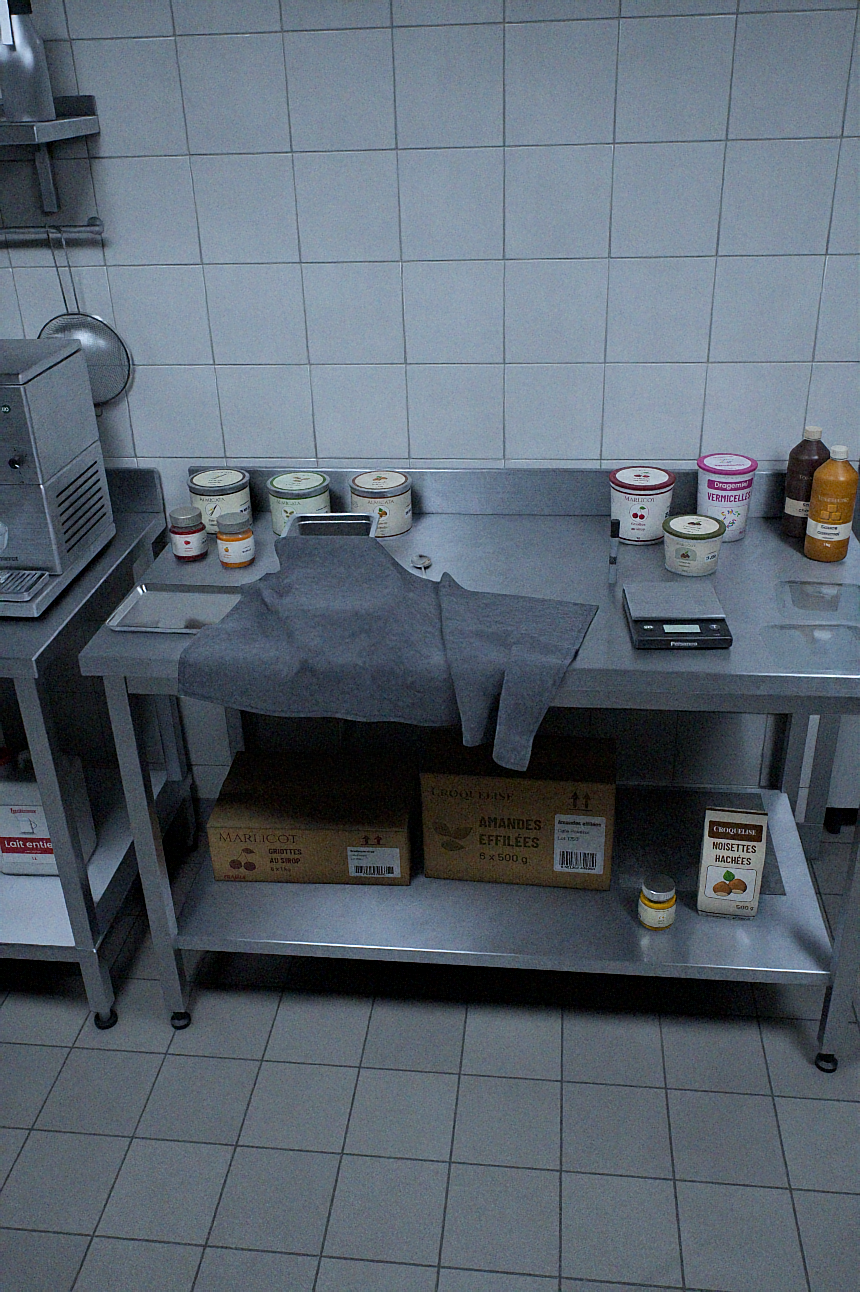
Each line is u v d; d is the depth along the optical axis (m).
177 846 2.898
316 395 2.375
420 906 2.315
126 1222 1.964
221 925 2.284
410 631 1.881
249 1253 1.906
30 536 2.081
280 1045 2.304
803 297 2.173
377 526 2.131
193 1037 2.331
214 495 2.317
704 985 2.411
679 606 1.925
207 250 2.260
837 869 2.732
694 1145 2.063
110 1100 2.196
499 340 2.278
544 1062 2.243
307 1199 1.992
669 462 2.355
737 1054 2.245
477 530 2.351
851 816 2.915
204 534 2.250
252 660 1.876
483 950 2.196
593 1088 2.183
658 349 2.250
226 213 2.223
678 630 1.865
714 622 1.889
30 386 1.970
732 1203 1.958
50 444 2.052
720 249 2.149
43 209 2.260
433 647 1.879
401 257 2.226
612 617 1.974
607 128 2.074
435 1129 2.112
